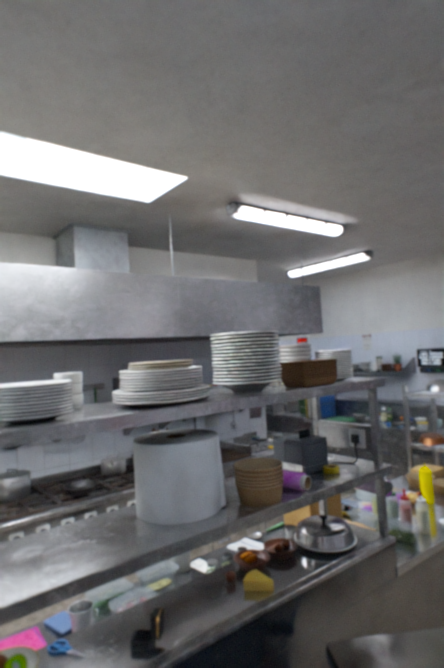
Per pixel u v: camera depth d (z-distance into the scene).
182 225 3.643
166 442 1.475
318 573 1.694
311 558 1.822
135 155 1.345
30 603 1.047
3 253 3.542
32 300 2.647
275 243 4.441
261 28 0.855
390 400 5.875
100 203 3.030
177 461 1.431
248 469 1.544
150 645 1.321
